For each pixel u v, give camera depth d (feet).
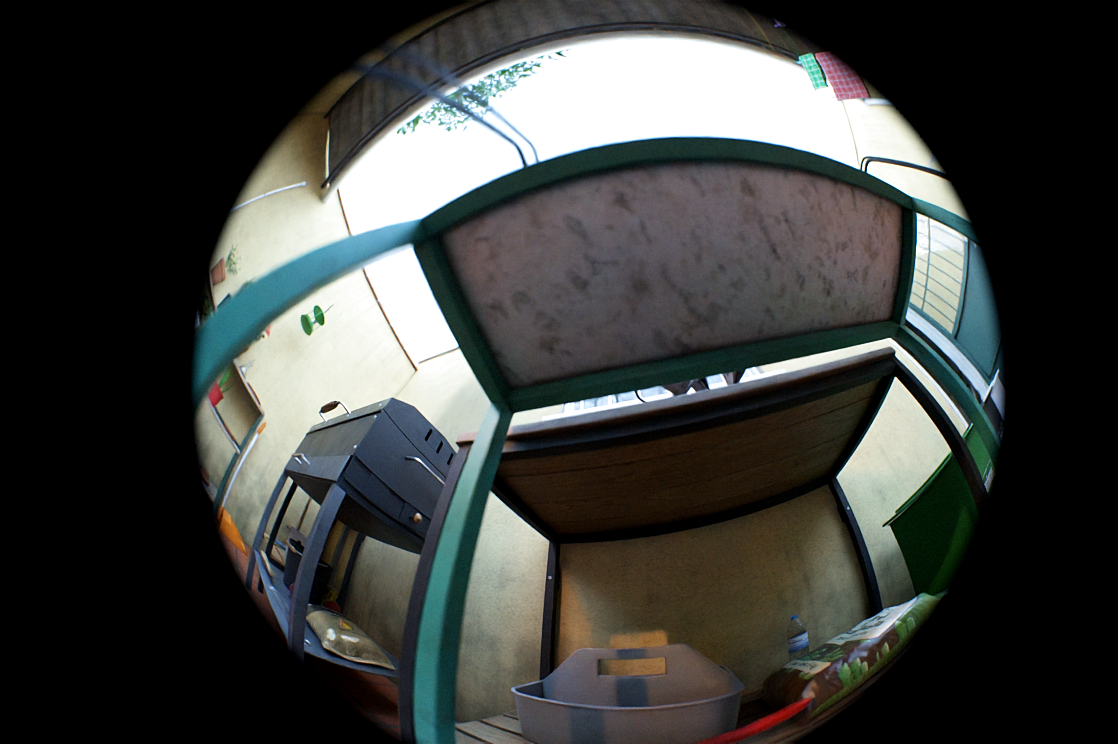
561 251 0.896
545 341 1.144
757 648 0.968
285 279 0.205
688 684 0.640
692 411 1.184
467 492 0.828
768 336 1.103
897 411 1.894
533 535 2.415
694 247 0.871
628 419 1.246
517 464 1.501
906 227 0.467
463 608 0.535
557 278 0.964
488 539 2.442
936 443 1.135
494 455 1.030
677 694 0.599
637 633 1.423
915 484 1.111
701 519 2.029
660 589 1.710
